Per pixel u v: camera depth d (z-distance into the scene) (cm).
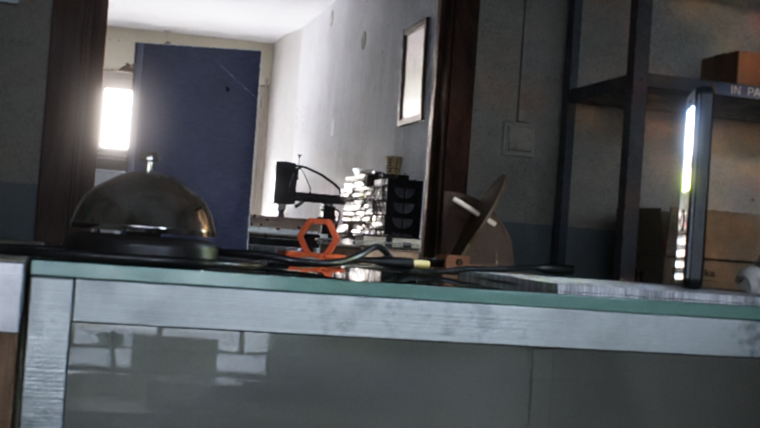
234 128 105.6
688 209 83.0
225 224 105.5
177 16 959.7
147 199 65.1
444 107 291.8
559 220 293.2
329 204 725.0
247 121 105.6
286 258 75.5
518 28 296.3
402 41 654.1
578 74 300.1
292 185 717.4
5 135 266.7
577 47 297.7
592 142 301.0
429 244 295.2
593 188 301.0
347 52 801.6
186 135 105.6
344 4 822.3
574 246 299.7
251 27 986.3
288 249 705.2
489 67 294.4
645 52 260.9
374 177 645.2
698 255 82.6
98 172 739.9
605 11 302.0
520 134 295.0
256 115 105.5
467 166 291.5
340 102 810.7
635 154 260.2
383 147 690.3
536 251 297.2
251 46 1055.9
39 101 268.6
